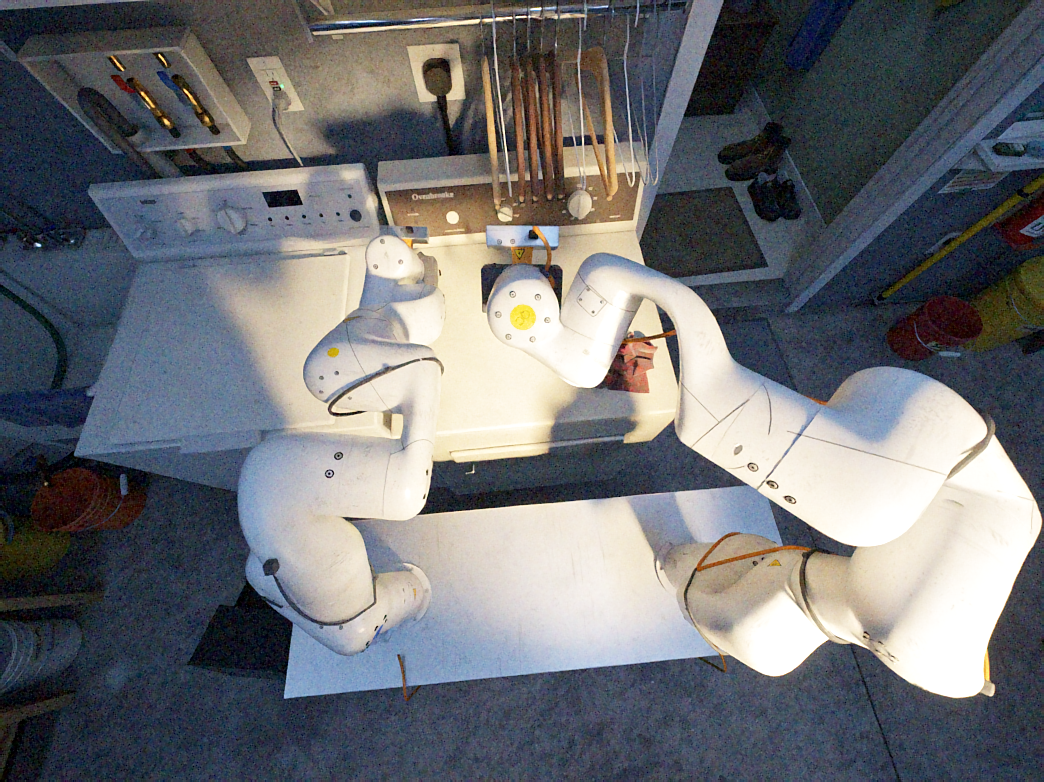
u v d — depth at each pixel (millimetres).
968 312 1829
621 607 812
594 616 806
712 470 1770
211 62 868
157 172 998
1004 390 1902
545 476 1437
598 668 1487
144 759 1399
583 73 965
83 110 846
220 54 862
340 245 1113
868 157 1805
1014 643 1502
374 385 411
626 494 1734
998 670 1470
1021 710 1423
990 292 1837
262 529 354
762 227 2187
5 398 1000
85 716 1449
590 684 1468
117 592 1608
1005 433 1820
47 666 1431
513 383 944
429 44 879
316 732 1423
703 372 323
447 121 1013
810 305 2070
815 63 2044
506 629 799
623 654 780
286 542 365
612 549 855
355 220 1059
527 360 967
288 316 999
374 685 765
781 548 526
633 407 916
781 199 2209
